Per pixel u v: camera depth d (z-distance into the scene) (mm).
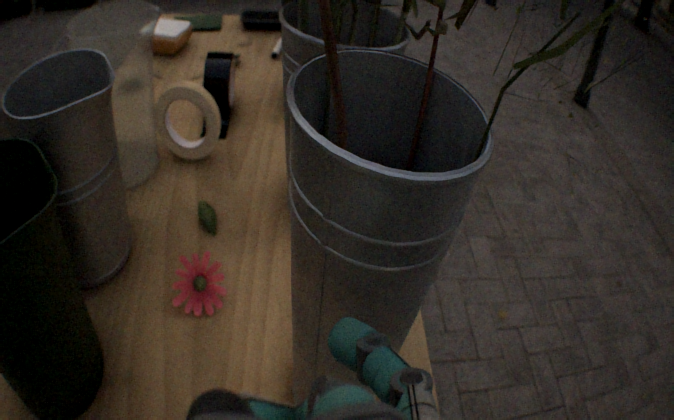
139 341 430
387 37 536
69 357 313
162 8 3292
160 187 614
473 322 1450
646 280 1695
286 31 452
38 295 262
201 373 420
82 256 431
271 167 684
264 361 444
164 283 494
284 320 487
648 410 1158
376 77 298
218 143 712
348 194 209
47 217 254
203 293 475
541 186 2136
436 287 1557
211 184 636
